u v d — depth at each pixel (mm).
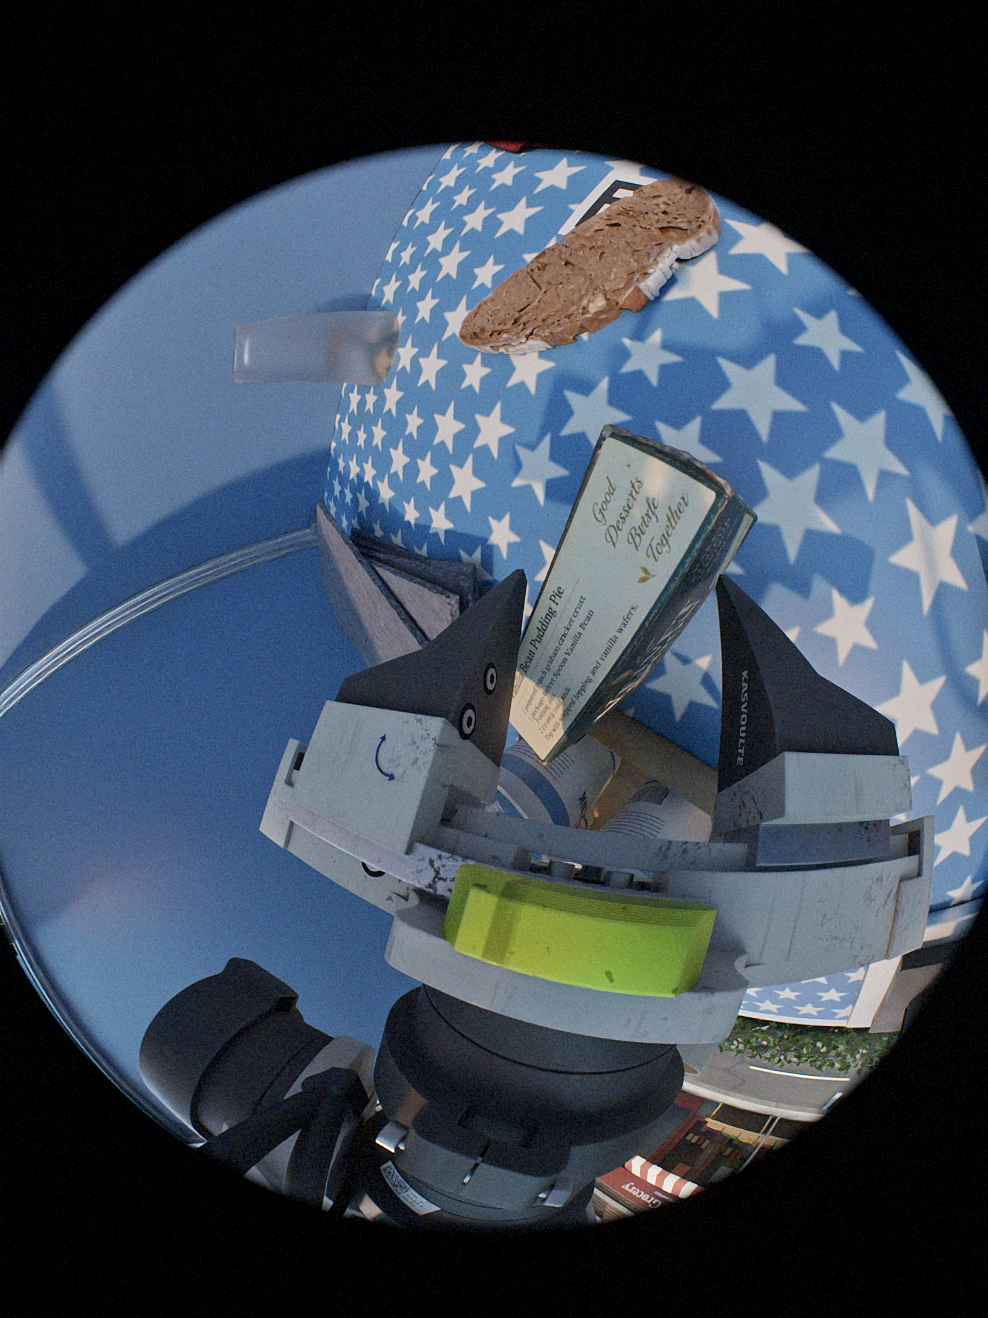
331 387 257
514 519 191
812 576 79
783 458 67
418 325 150
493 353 126
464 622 86
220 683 366
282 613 443
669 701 161
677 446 99
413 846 54
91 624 234
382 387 218
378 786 61
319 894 342
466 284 103
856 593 64
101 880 165
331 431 326
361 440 286
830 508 60
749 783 50
